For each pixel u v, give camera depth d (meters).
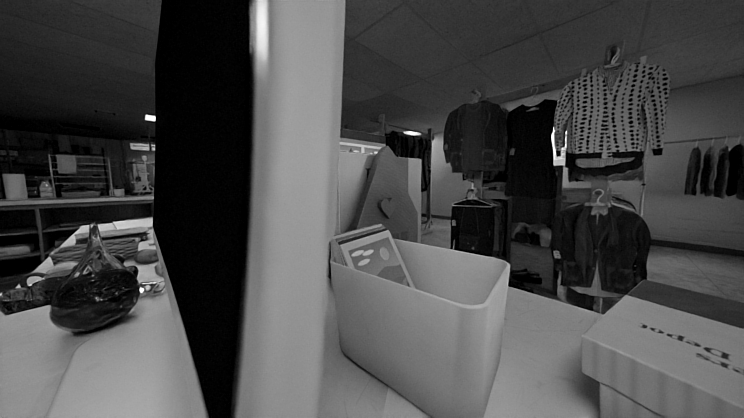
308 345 0.065
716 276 2.817
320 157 0.064
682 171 3.772
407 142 3.945
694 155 3.423
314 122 0.062
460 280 0.292
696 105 3.670
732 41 2.584
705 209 3.667
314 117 0.062
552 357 0.271
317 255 0.065
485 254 2.587
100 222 3.205
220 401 0.072
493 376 0.225
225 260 0.076
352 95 3.589
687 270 2.968
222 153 0.083
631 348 0.195
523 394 0.225
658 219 3.947
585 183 4.477
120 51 2.529
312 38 0.061
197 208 0.116
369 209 0.393
